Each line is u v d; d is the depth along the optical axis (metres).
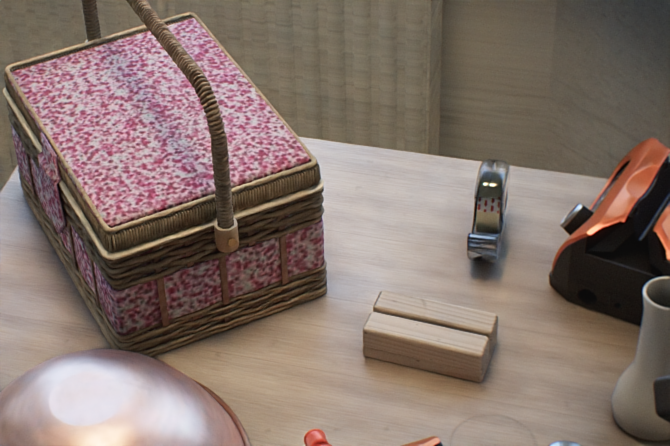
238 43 2.098
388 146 2.129
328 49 2.061
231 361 1.363
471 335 1.323
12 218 1.529
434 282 1.421
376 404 1.315
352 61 2.067
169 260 1.318
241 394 1.333
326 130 2.151
